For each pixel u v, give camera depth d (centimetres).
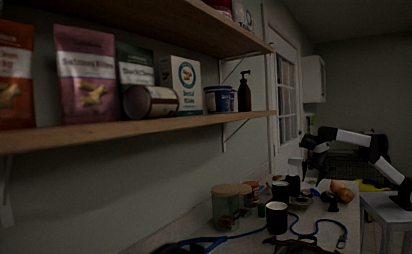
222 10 75.0
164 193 79.2
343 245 71.9
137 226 69.2
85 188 55.8
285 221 82.1
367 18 257.2
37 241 45.5
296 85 247.6
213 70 106.9
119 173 64.3
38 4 43.6
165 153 79.9
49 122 48.9
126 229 65.7
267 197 121.0
